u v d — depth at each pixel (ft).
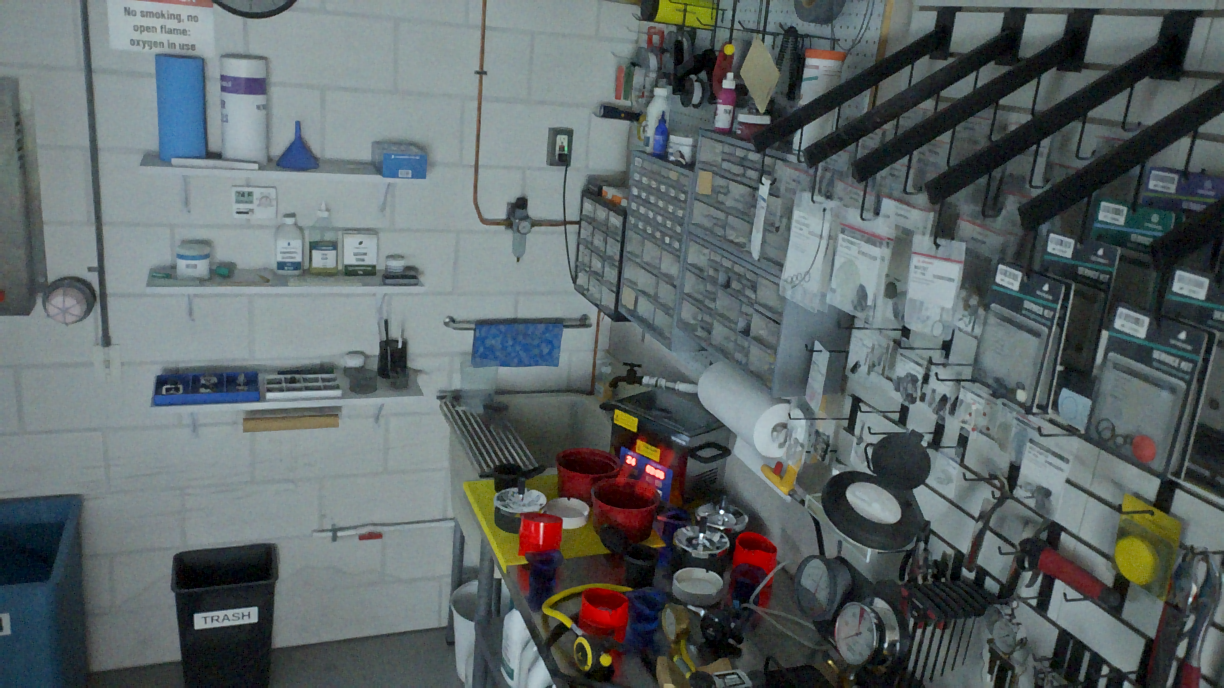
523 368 11.043
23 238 8.630
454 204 10.208
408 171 9.153
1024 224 3.828
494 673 8.247
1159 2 4.582
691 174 7.899
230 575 10.507
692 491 8.369
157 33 8.828
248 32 9.075
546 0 9.899
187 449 10.043
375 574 11.197
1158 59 4.490
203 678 10.065
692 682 5.634
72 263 9.166
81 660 9.758
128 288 9.393
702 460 8.188
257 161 9.020
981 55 5.366
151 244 9.344
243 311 9.815
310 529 10.759
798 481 7.639
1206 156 4.380
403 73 9.645
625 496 8.263
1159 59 4.491
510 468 8.655
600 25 10.165
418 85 9.727
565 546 7.762
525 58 10.005
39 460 9.594
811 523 7.484
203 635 9.896
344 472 10.694
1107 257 3.844
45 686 8.572
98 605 10.221
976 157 4.316
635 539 7.872
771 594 7.379
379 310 10.238
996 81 4.907
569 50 10.131
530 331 10.606
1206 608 4.204
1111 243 4.111
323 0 9.211
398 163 9.100
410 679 10.750
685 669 5.838
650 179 8.670
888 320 6.461
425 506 11.150
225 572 10.480
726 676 5.752
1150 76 4.620
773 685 6.211
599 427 10.561
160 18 8.801
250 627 10.040
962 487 5.853
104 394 9.609
